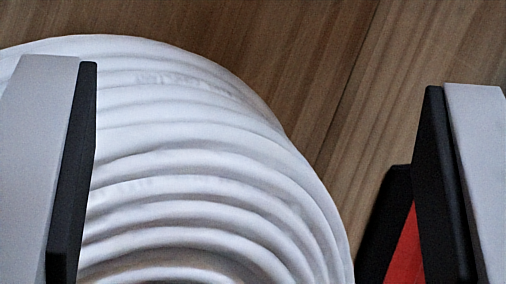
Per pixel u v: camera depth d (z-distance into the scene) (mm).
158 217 283
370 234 427
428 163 147
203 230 294
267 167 305
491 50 426
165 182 282
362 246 432
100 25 324
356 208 421
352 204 418
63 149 138
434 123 146
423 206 149
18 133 136
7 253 120
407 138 420
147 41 306
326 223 326
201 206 291
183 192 286
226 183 295
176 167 283
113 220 275
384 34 390
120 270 287
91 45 292
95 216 273
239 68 360
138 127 276
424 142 151
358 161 410
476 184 136
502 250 127
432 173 144
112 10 324
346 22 378
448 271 132
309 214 319
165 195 283
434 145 144
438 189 140
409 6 391
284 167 309
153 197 281
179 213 286
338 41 379
